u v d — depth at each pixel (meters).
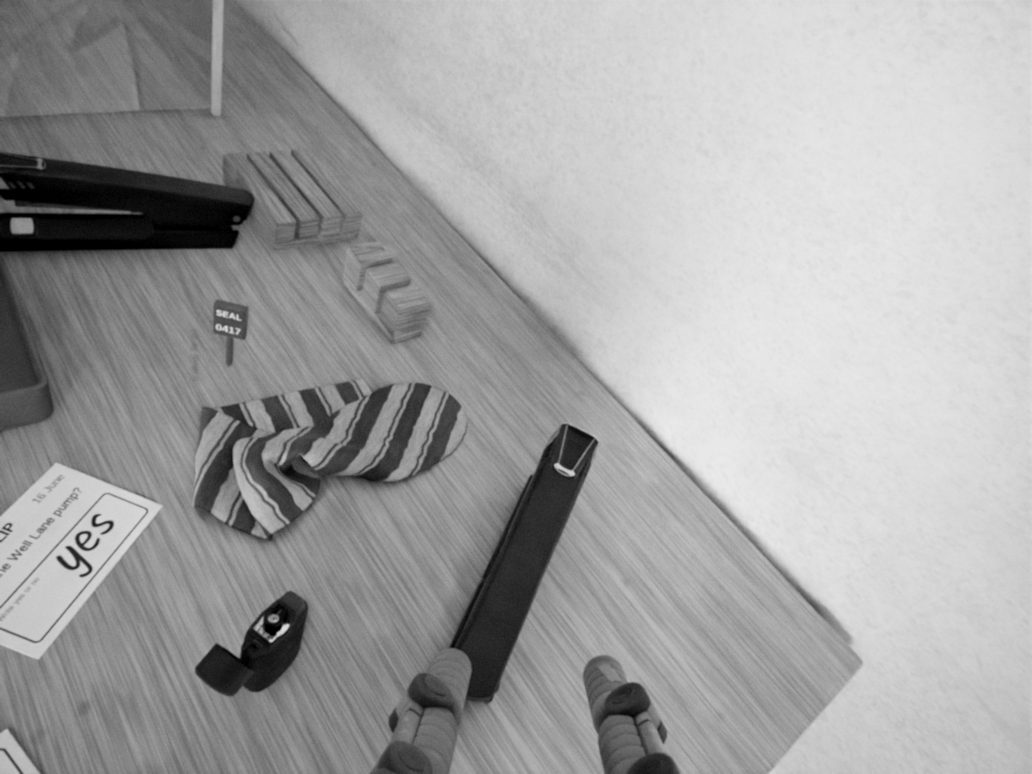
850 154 0.430
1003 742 0.455
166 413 0.464
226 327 0.480
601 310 0.621
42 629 0.353
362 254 0.584
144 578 0.386
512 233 0.683
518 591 0.392
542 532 0.418
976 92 0.374
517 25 0.606
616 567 0.488
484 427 0.543
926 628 0.474
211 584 0.395
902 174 0.411
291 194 0.628
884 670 0.506
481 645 0.370
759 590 0.513
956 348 0.414
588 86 0.566
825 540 0.514
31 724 0.325
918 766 0.506
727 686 0.450
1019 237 0.376
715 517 0.551
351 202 0.648
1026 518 0.410
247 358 0.519
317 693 0.372
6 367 0.449
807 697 0.462
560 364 0.624
